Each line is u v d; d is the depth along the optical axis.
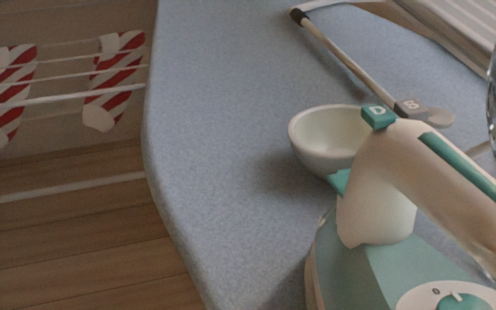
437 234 0.640
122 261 2.103
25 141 2.478
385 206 0.486
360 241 0.504
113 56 1.906
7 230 2.201
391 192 0.479
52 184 2.377
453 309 0.440
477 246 0.393
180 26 0.947
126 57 1.913
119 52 1.839
